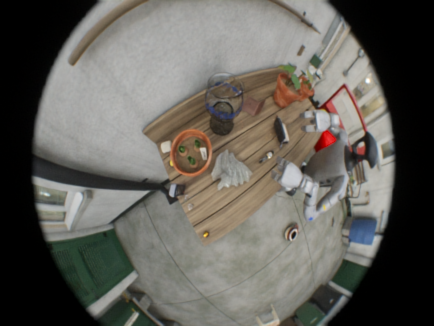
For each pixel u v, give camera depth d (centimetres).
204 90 42.0
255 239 115.2
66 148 10.5
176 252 112.6
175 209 124.8
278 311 67.1
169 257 110.5
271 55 37.8
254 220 120.6
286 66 32.5
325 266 79.9
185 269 106.9
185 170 37.7
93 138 21.6
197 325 68.4
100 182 32.0
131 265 99.6
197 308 86.0
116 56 11.0
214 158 49.4
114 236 104.5
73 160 15.8
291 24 16.6
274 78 56.1
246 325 63.5
